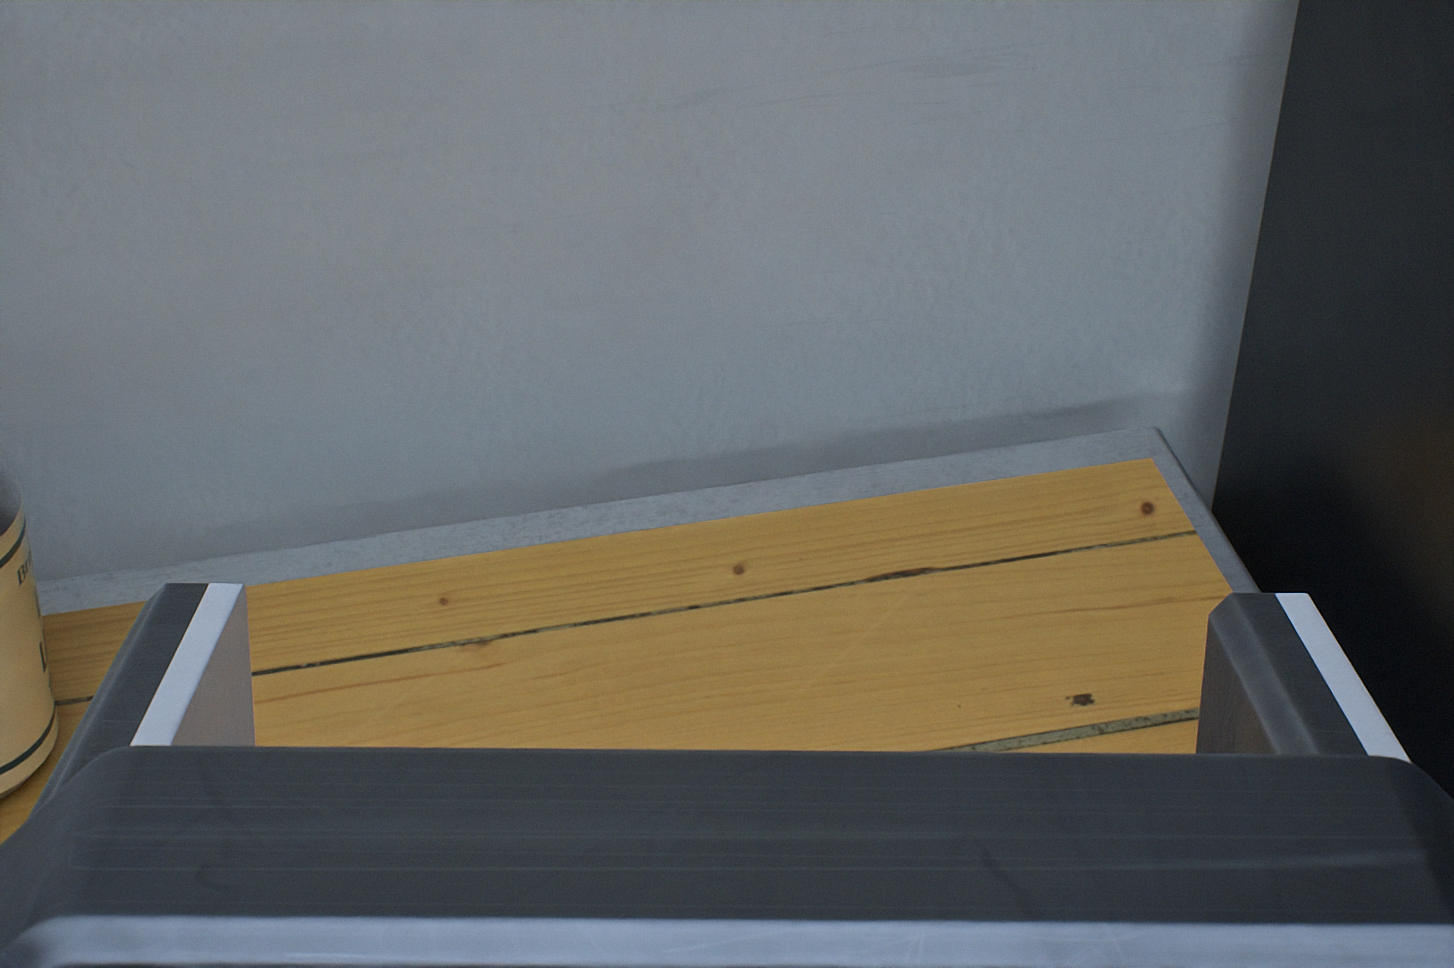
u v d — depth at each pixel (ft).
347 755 0.644
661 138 3.416
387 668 3.242
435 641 3.280
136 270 3.341
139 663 0.786
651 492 3.751
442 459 3.628
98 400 3.439
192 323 3.406
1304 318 3.421
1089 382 3.830
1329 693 0.778
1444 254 3.053
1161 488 3.545
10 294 3.317
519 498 3.700
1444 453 3.116
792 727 3.185
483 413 3.600
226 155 3.278
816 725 3.189
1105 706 3.228
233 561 3.385
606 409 3.647
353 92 3.270
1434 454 3.139
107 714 0.750
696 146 3.436
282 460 3.564
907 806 0.627
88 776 0.640
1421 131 3.065
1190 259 3.744
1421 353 3.136
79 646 3.255
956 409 3.799
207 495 3.568
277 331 3.444
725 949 0.582
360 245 3.399
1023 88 3.507
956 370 3.757
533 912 0.586
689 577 3.383
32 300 3.329
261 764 0.639
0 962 0.585
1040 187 3.608
